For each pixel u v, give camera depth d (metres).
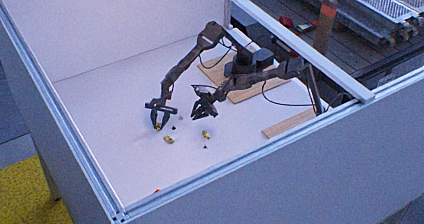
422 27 3.474
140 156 2.031
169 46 2.640
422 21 3.135
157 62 2.529
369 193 1.548
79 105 2.267
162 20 2.528
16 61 1.427
